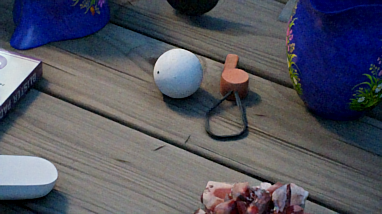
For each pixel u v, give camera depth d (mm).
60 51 1006
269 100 959
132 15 1064
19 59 959
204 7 1058
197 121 929
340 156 899
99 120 923
